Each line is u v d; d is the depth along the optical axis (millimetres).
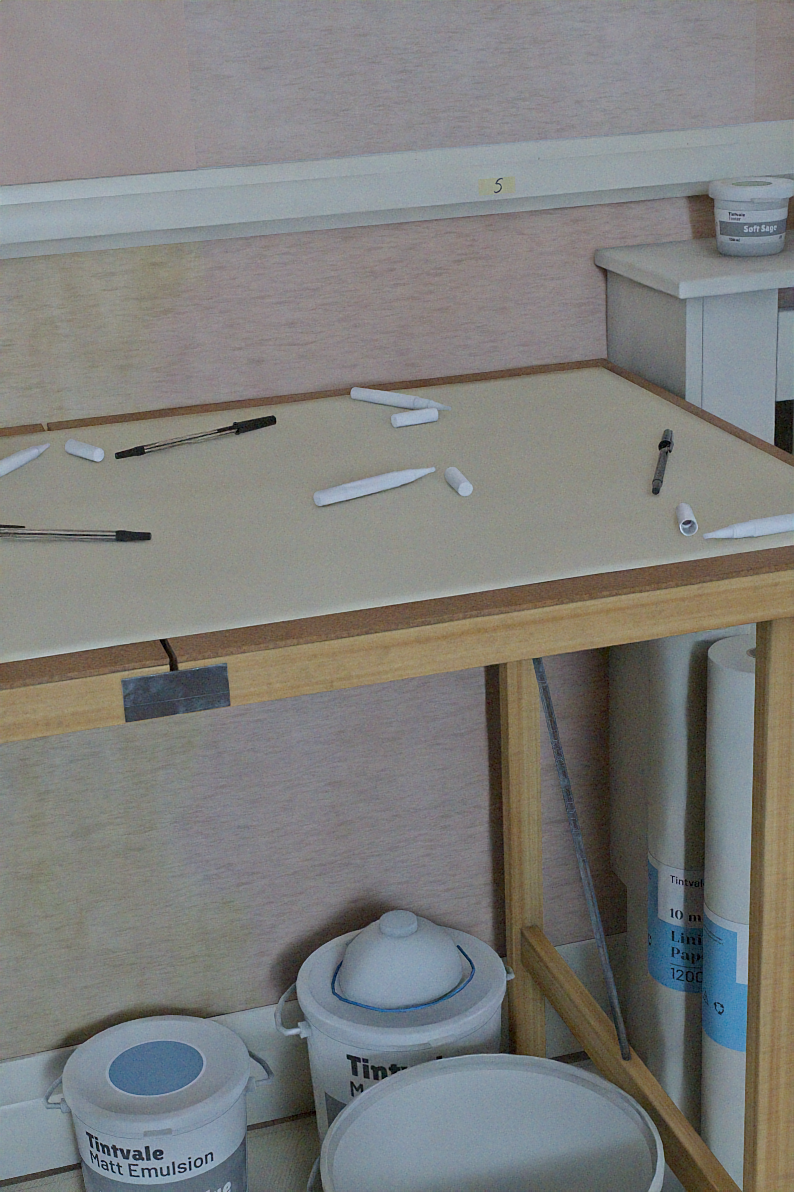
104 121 1533
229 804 1765
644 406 1521
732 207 1611
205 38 1536
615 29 1639
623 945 1943
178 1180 1621
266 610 1113
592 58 1641
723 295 1563
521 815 1764
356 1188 1501
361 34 1574
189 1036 1710
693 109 1684
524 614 1109
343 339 1654
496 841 1868
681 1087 1684
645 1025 1880
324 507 1300
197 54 1538
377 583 1149
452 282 1667
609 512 1263
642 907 1843
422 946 1658
